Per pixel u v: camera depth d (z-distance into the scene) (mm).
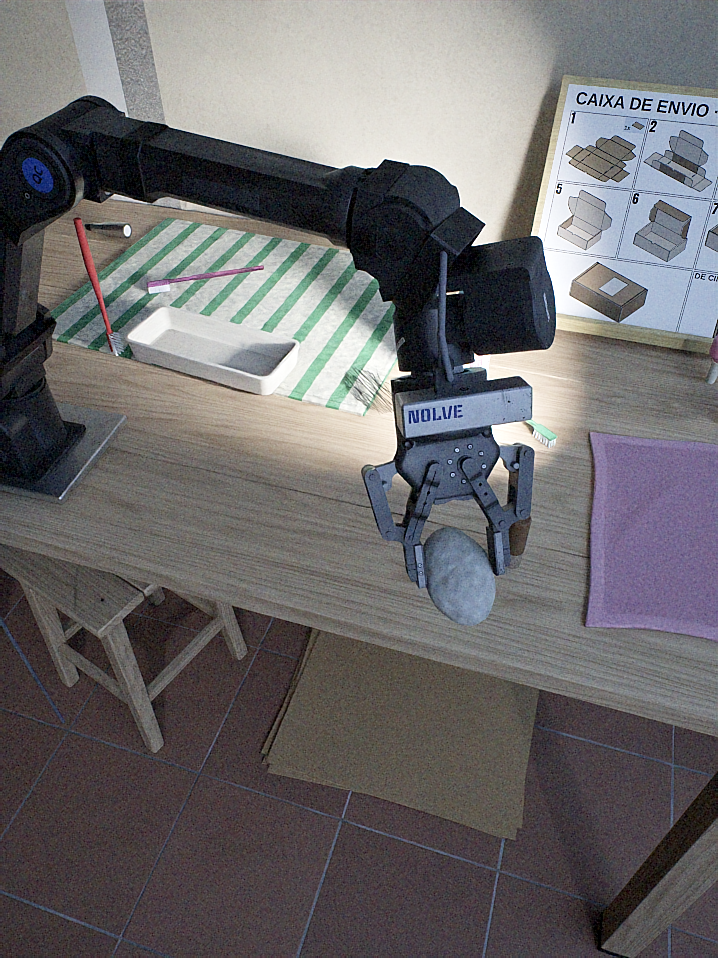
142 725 1420
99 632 1169
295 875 1330
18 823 1394
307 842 1370
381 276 508
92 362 1002
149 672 1620
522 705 1546
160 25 1127
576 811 1409
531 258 490
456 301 537
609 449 872
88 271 923
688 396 949
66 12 1157
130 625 1706
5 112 1313
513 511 591
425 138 1122
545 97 1034
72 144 538
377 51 1059
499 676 692
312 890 1312
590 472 850
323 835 1378
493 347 524
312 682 1585
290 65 1109
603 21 953
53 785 1445
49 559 1270
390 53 1056
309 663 1617
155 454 872
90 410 906
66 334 1041
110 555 764
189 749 1496
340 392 948
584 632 697
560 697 1577
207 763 1476
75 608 1198
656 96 938
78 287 1139
